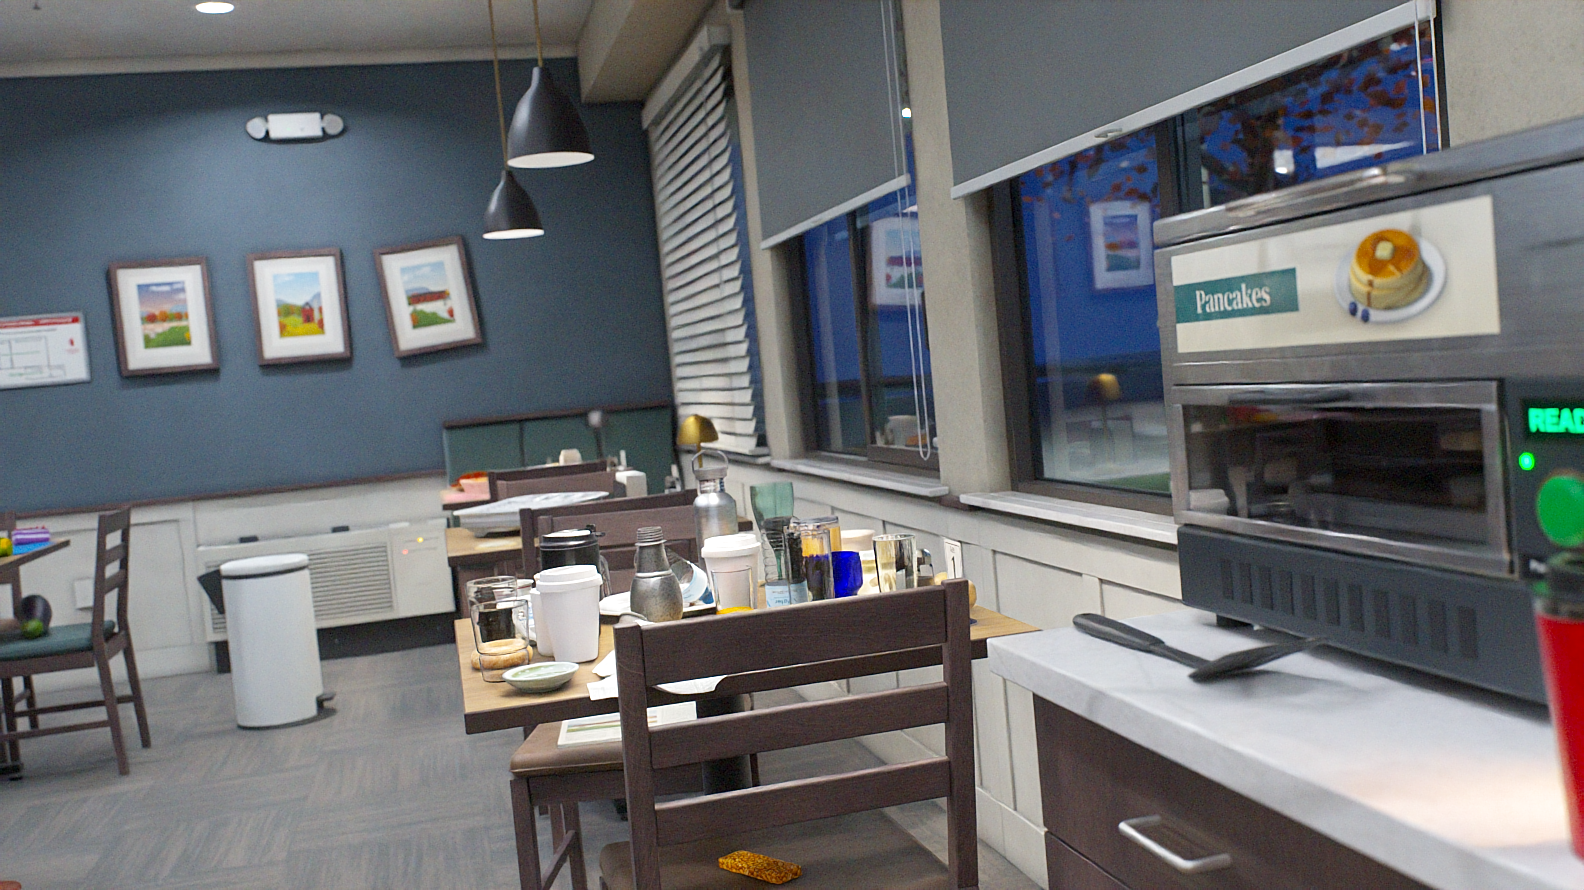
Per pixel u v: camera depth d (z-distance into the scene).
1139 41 2.247
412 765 4.508
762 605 2.334
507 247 6.800
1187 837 1.094
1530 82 1.505
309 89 6.558
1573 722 0.677
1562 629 0.673
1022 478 3.087
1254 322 1.168
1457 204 0.928
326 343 6.592
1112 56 2.336
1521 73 1.516
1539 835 0.730
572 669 1.831
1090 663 1.209
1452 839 0.737
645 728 1.635
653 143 6.818
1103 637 1.292
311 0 5.748
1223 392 1.218
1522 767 0.838
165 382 6.452
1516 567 0.966
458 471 6.651
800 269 4.801
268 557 5.340
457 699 5.429
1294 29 1.858
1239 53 1.985
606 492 4.055
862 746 4.246
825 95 3.932
